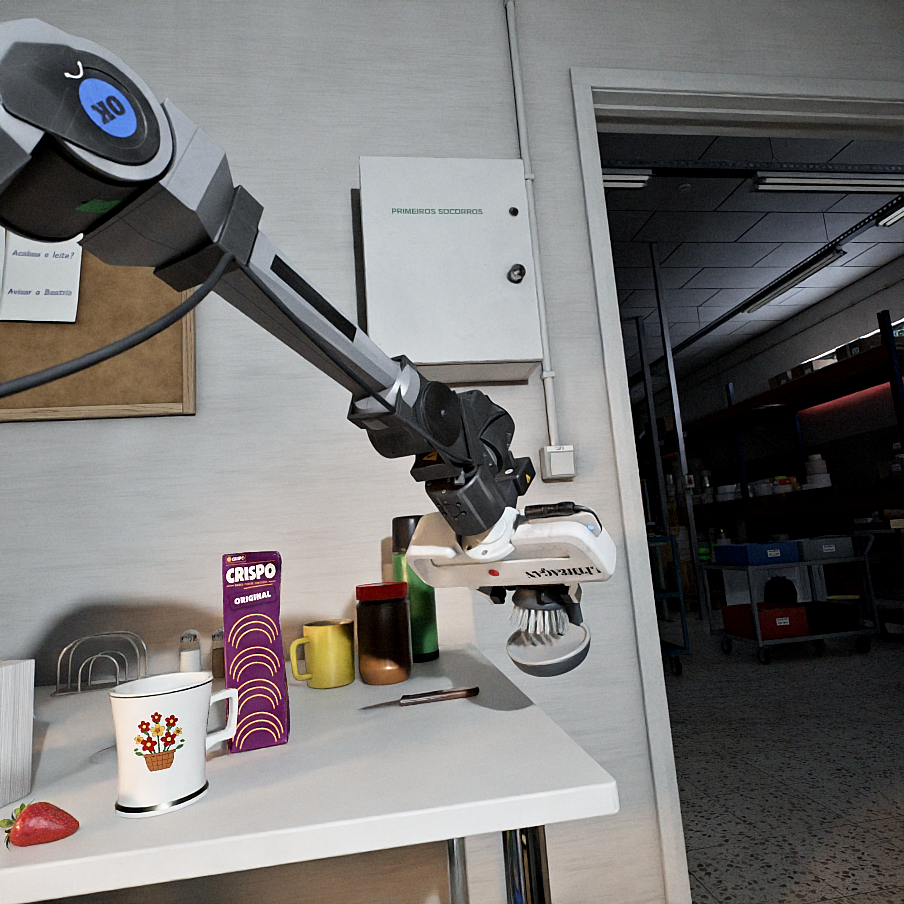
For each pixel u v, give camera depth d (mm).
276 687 645
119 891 1085
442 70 1455
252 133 1359
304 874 1131
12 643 1125
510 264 1230
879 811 1839
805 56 1619
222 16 1396
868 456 7906
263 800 498
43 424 1196
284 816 464
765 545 3944
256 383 1269
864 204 5992
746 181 5428
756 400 8353
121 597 1164
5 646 1123
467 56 1471
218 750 640
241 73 1379
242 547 1211
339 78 1412
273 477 1242
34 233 288
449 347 1182
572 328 1392
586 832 1215
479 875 1174
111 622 1155
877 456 7766
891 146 5072
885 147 5080
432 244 1213
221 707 829
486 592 610
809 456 8500
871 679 3304
